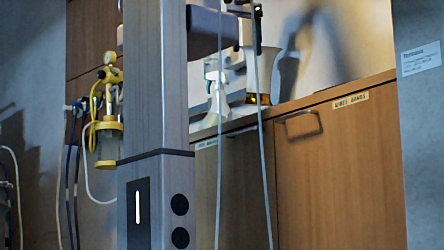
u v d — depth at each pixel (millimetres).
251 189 2763
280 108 2696
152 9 2656
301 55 3431
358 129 2450
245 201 2778
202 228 2927
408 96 1315
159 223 2492
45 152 4908
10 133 5267
